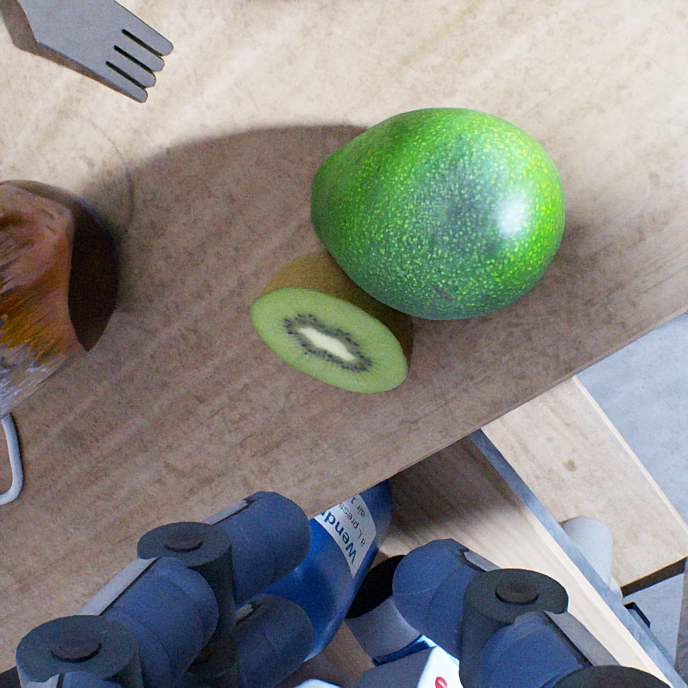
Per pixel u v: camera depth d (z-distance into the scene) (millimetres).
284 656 138
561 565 1002
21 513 490
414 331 341
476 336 332
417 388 352
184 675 124
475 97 290
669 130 272
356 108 307
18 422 453
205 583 119
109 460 439
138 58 326
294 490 402
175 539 125
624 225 292
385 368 313
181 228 358
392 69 296
